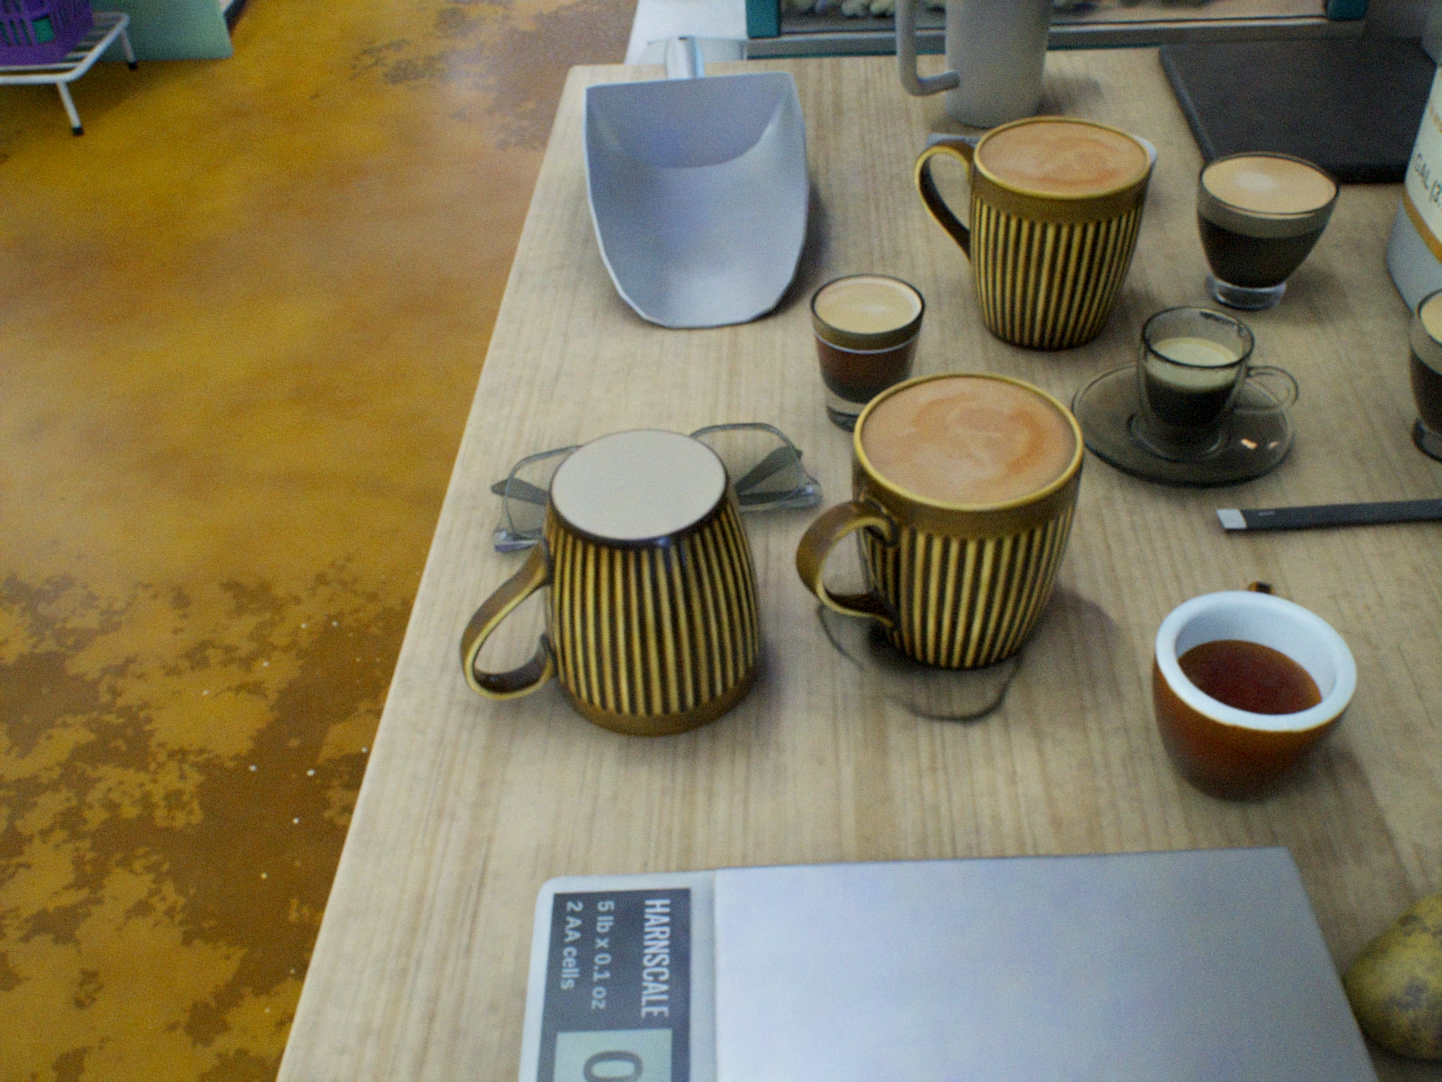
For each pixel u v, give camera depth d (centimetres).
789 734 52.8
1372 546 58.8
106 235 267.9
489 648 56.9
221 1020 143.8
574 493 49.7
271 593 191.1
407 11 344.9
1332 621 55.7
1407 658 54.1
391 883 48.6
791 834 49.4
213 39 325.7
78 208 276.6
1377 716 52.1
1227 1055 38.1
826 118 91.0
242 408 223.6
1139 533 60.1
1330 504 60.1
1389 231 77.4
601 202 77.8
